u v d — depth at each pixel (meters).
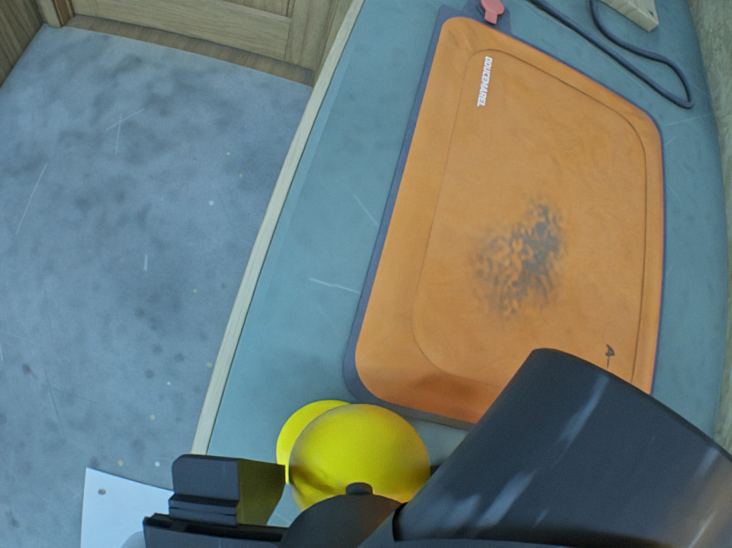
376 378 0.369
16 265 1.076
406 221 0.401
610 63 0.531
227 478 0.181
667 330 0.457
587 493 0.052
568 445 0.058
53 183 1.147
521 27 0.503
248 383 0.353
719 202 0.532
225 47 1.358
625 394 0.056
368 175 0.412
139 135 1.235
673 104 0.551
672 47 0.592
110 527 0.985
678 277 0.478
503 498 0.060
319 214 0.394
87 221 1.152
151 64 1.288
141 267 1.165
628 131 0.498
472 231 0.414
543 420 0.063
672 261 0.480
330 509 0.147
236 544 0.160
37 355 1.046
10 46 1.106
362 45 0.442
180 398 1.120
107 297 1.127
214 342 1.170
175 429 1.099
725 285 0.501
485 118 0.447
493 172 0.434
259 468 0.208
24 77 1.180
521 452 0.063
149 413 1.092
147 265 1.170
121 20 1.283
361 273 0.391
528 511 0.056
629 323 0.437
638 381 0.425
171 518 0.171
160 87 1.279
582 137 0.474
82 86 1.222
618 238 0.456
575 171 0.460
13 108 1.153
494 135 0.444
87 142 1.194
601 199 0.461
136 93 1.258
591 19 0.547
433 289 0.395
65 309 1.091
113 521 0.991
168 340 1.143
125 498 1.015
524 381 0.074
